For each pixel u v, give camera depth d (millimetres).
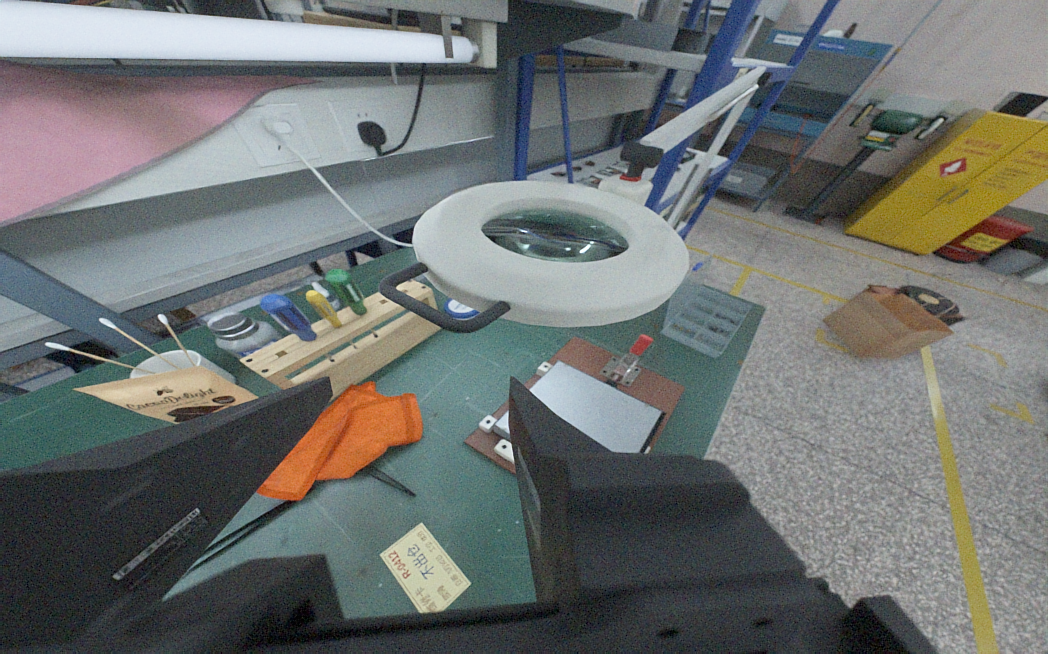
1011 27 1979
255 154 436
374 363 482
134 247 496
